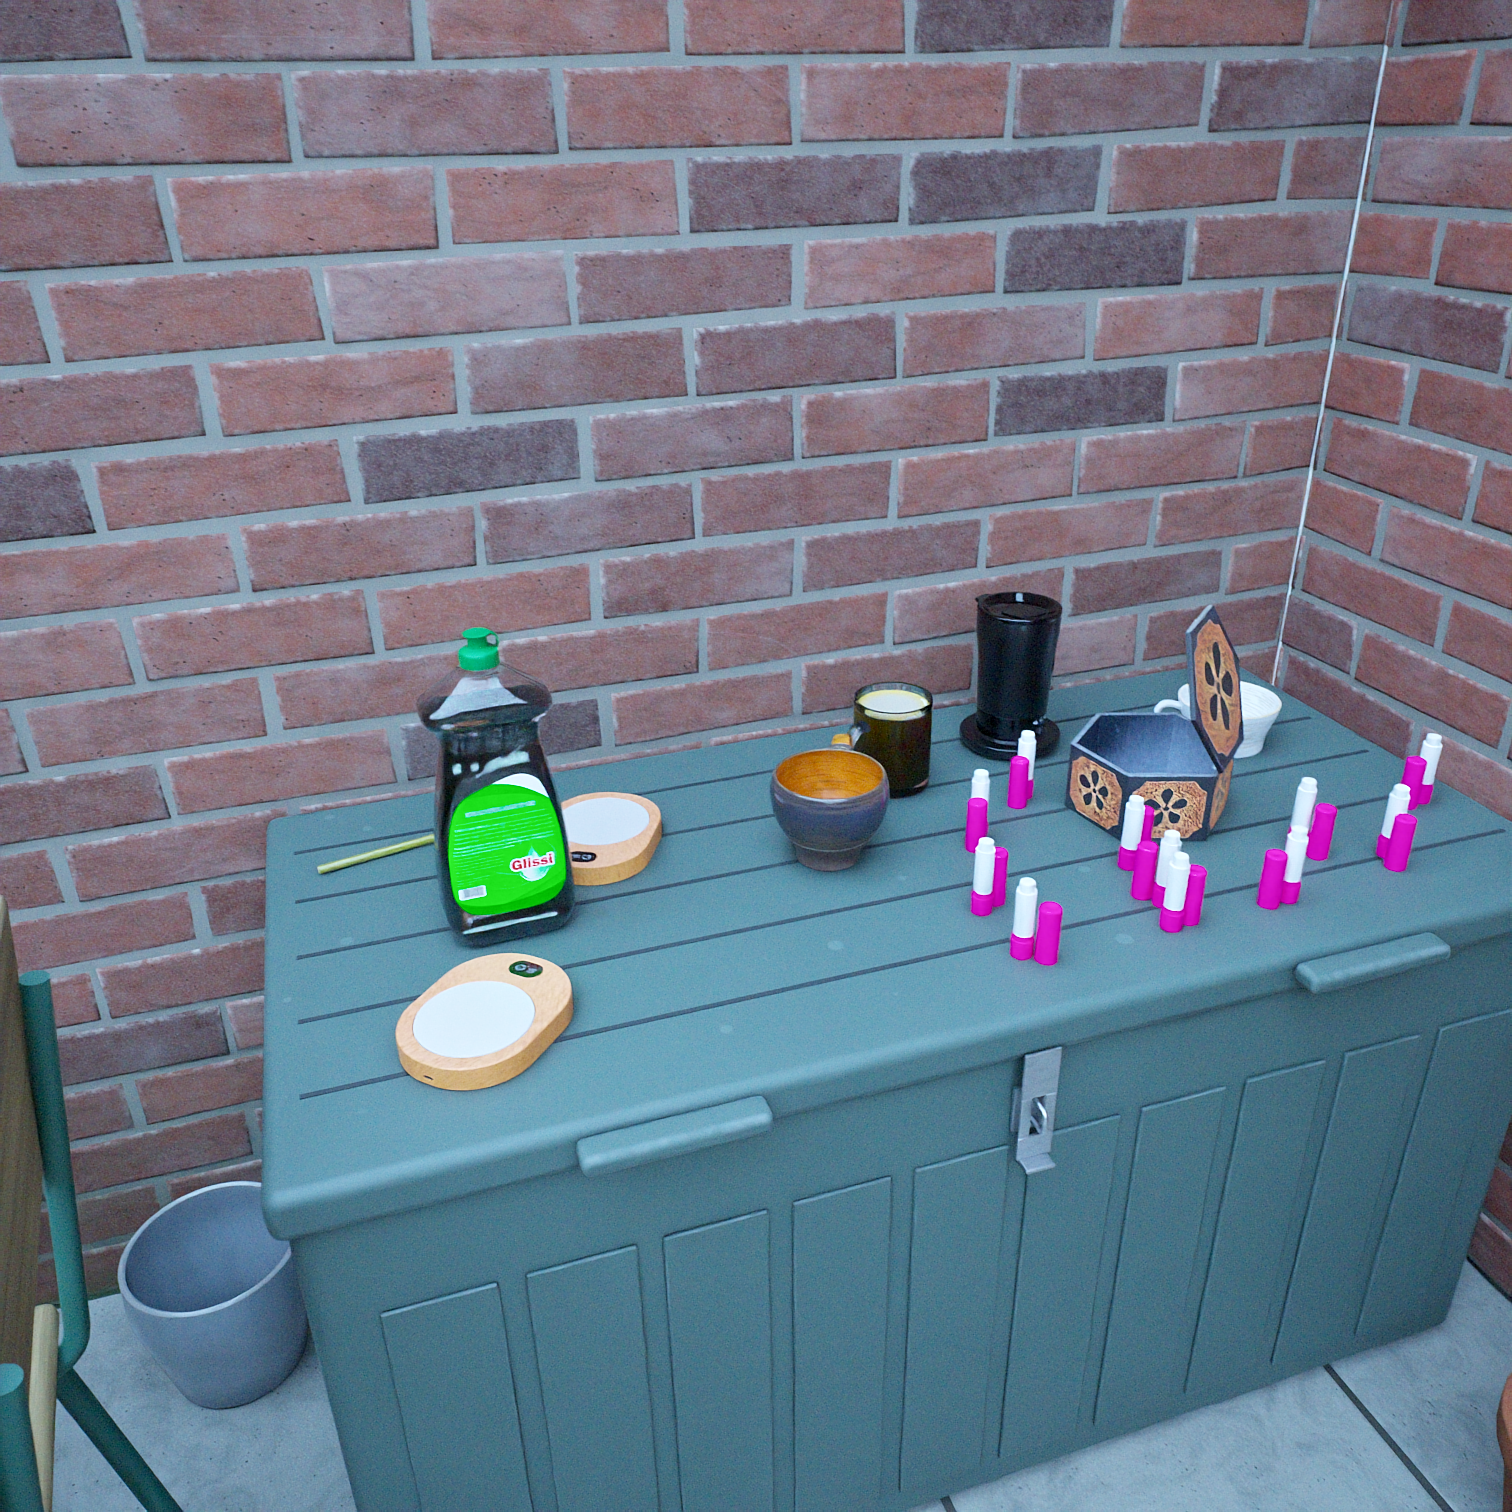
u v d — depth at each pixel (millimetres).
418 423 1214
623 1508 1095
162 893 1331
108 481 1150
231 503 1190
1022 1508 1262
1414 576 1436
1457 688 1401
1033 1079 1011
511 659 1339
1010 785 1275
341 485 1214
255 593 1233
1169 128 1323
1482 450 1324
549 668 1357
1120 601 1555
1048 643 1323
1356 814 1256
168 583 1203
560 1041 976
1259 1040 1103
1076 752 1247
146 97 1037
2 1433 559
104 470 1145
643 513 1318
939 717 1474
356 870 1203
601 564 1328
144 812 1286
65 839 1276
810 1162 994
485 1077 927
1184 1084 1097
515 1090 928
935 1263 1087
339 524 1227
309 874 1199
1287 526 1587
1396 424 1426
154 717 1251
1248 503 1553
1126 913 1111
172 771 1278
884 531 1415
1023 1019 991
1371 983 1119
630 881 1176
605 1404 1032
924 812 1278
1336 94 1361
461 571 1287
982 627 1334
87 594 1184
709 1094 923
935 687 1523
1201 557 1566
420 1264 914
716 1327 1035
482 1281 940
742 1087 929
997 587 1490
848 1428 1146
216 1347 1303
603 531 1312
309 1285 895
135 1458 1044
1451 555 1379
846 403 1336
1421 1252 1326
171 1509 1084
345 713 1310
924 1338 1126
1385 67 1360
